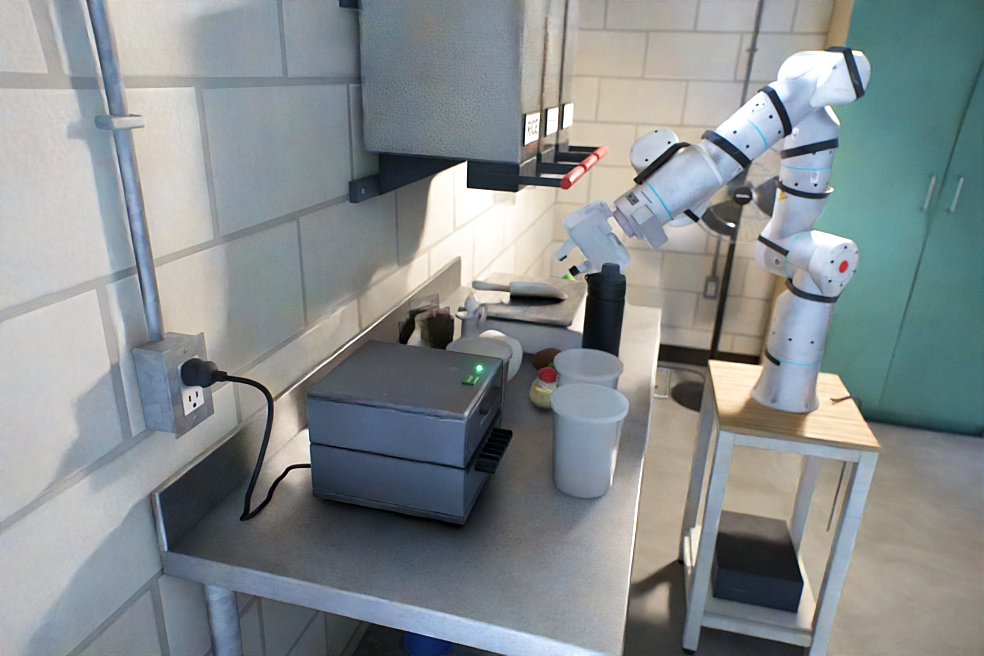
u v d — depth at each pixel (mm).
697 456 2010
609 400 1317
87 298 732
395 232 1512
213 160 899
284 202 1071
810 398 1659
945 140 2614
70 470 742
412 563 871
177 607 950
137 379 811
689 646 1822
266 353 1078
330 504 979
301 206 1120
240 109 940
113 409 788
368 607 821
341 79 1199
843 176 2741
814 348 1609
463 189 1956
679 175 1283
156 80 789
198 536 908
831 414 1649
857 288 2876
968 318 2811
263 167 1007
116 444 800
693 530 2086
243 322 1005
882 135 2658
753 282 3404
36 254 669
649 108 3243
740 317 3481
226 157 923
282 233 1074
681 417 3074
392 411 896
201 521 937
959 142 2606
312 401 923
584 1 3156
